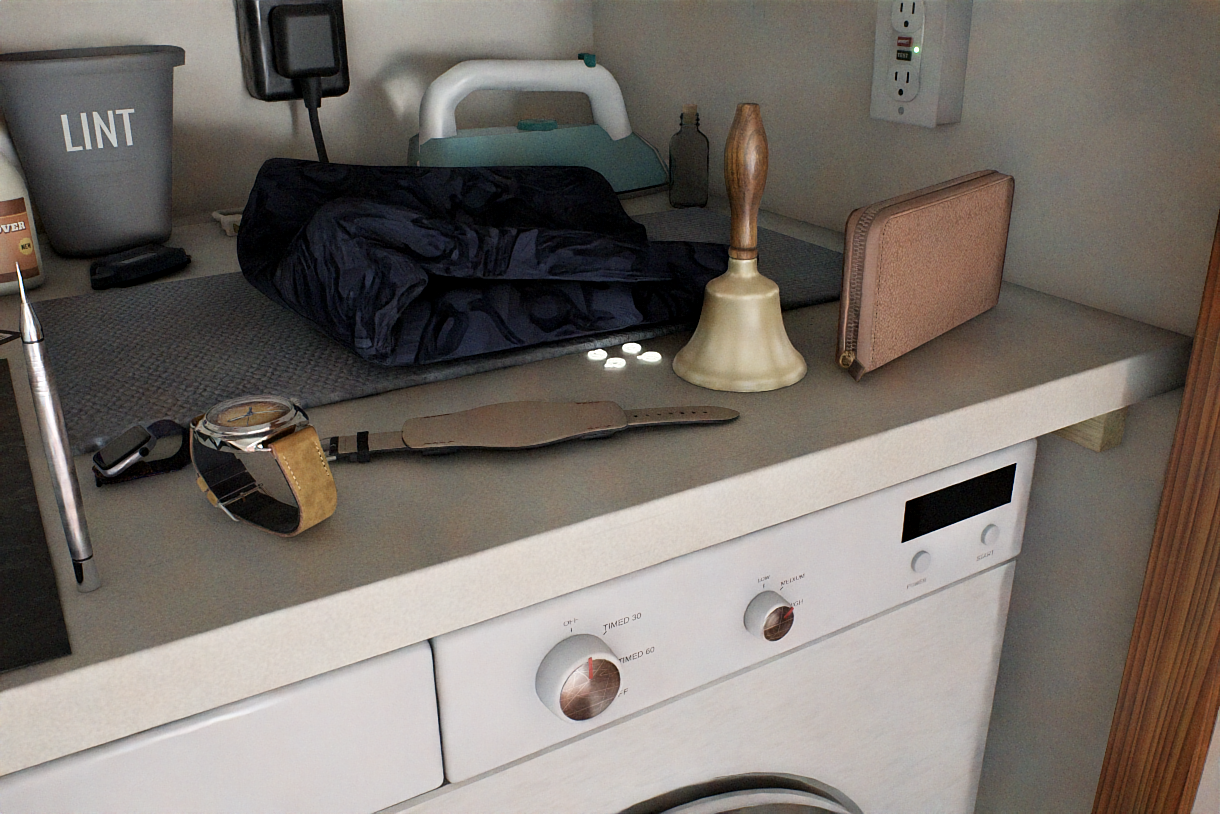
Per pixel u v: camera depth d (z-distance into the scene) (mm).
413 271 647
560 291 697
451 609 464
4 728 378
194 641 406
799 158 1024
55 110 862
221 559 458
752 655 680
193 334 714
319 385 626
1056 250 798
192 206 1121
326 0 1072
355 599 437
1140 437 769
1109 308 770
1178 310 723
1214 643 662
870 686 765
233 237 994
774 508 549
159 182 938
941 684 813
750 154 606
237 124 1118
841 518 681
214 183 1125
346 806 551
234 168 1131
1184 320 721
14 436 575
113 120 887
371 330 626
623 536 502
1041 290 818
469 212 844
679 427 584
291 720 517
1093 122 749
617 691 597
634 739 654
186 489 519
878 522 702
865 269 629
